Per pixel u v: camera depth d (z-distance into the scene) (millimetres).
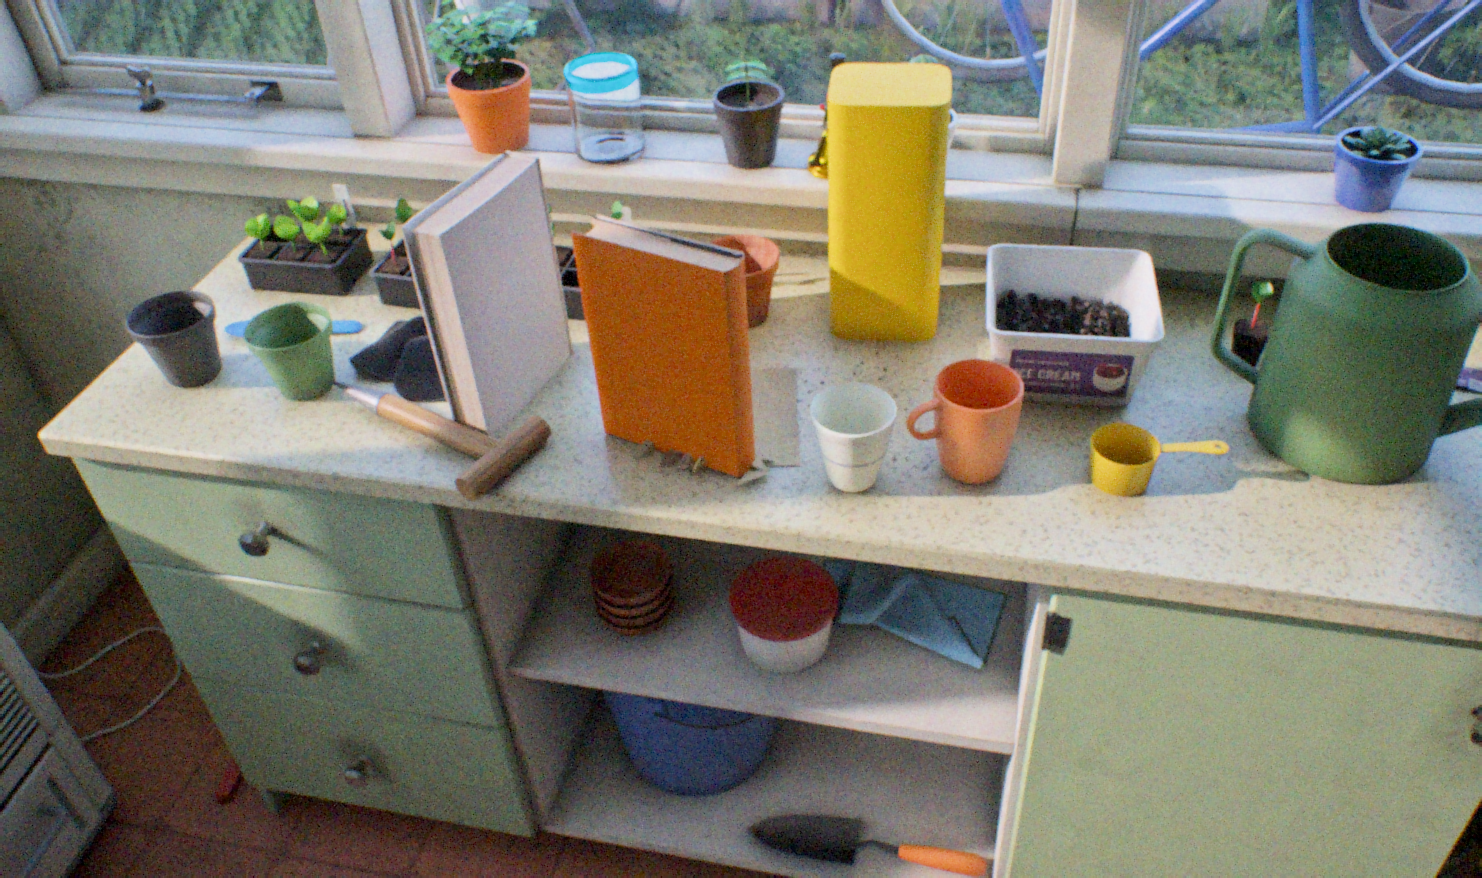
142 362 1358
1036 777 1285
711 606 1482
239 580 1379
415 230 1094
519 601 1439
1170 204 1305
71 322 1847
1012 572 1079
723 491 1153
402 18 1480
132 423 1272
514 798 1552
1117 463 1159
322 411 1275
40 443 1978
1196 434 1190
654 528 1146
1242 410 1216
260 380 1323
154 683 1969
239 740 1614
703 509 1134
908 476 1159
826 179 1380
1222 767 1208
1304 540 1073
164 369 1296
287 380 1263
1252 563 1053
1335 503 1107
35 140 1574
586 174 1422
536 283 1233
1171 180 1346
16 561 1955
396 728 1507
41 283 1807
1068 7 1297
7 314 1868
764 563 1427
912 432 1103
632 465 1188
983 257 1427
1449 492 1113
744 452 1150
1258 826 1255
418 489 1185
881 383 1275
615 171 1416
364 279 1478
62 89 1617
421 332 1368
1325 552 1060
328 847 1723
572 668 1415
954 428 1098
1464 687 1068
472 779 1545
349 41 1432
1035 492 1135
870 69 1223
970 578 1501
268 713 1552
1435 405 1075
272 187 1573
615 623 1438
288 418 1268
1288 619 1062
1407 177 1250
